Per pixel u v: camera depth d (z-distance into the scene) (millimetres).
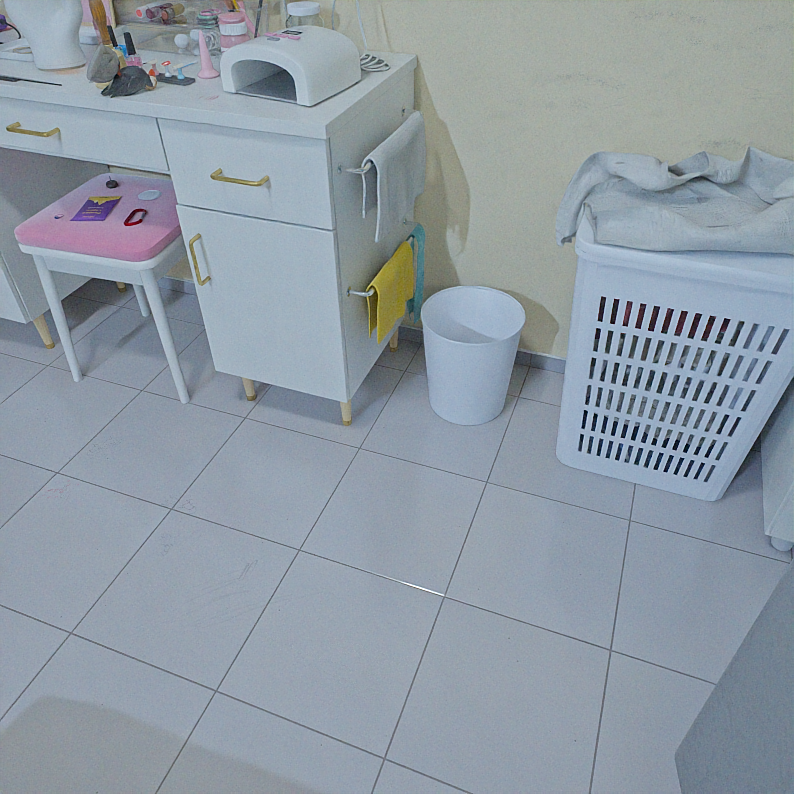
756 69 1246
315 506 1479
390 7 1407
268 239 1326
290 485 1527
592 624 1255
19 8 1312
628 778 1056
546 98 1407
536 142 1470
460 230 1668
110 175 1752
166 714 1140
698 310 1180
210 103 1212
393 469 1559
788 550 1375
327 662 1206
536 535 1411
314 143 1160
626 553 1374
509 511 1461
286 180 1227
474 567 1353
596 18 1287
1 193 1641
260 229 1318
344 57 1230
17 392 1789
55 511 1479
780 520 1276
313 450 1610
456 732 1111
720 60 1257
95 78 1196
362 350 1550
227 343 1558
